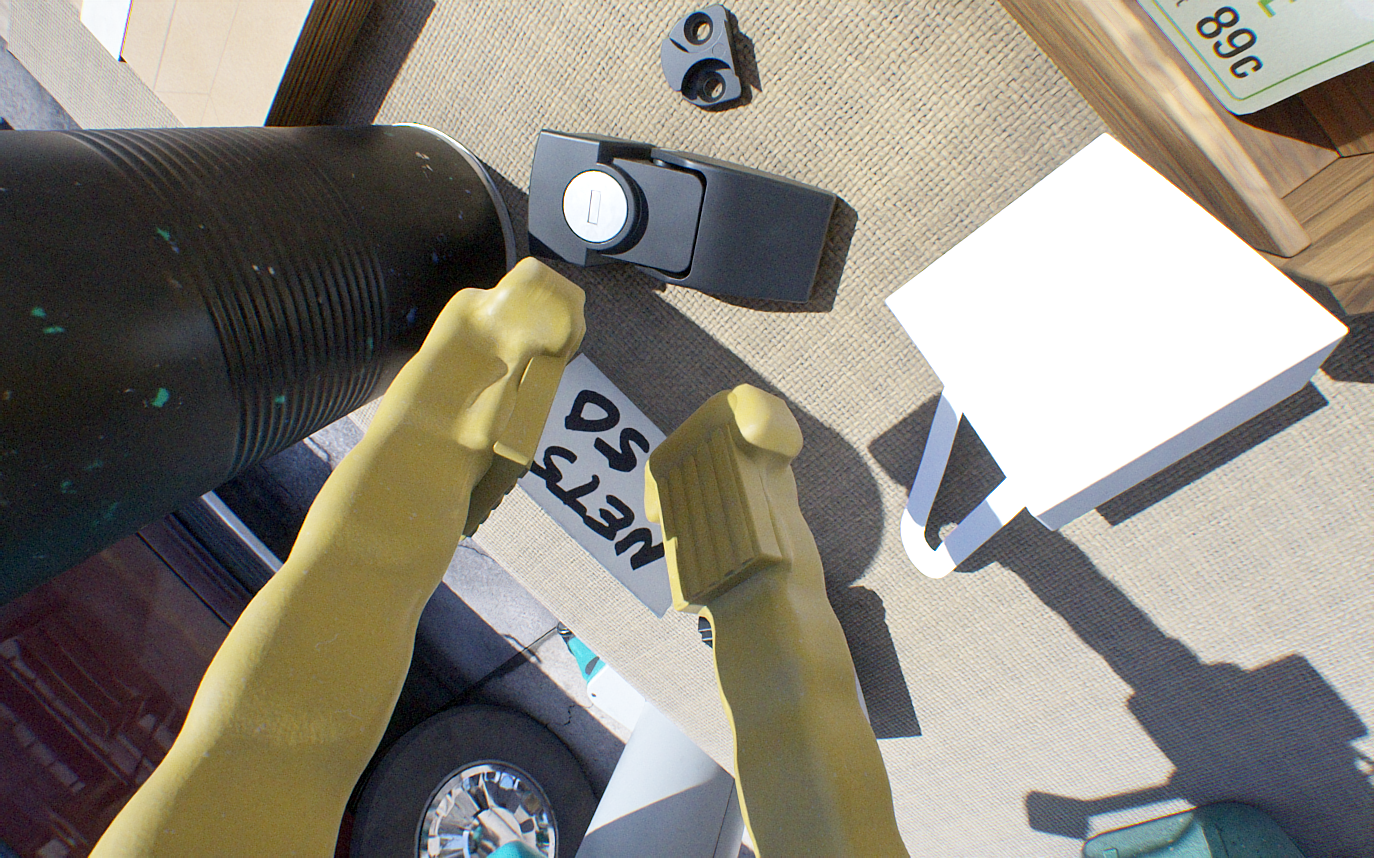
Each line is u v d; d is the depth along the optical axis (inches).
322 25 7.82
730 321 8.55
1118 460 4.61
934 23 6.28
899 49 6.50
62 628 41.45
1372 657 7.37
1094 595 8.41
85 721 39.18
